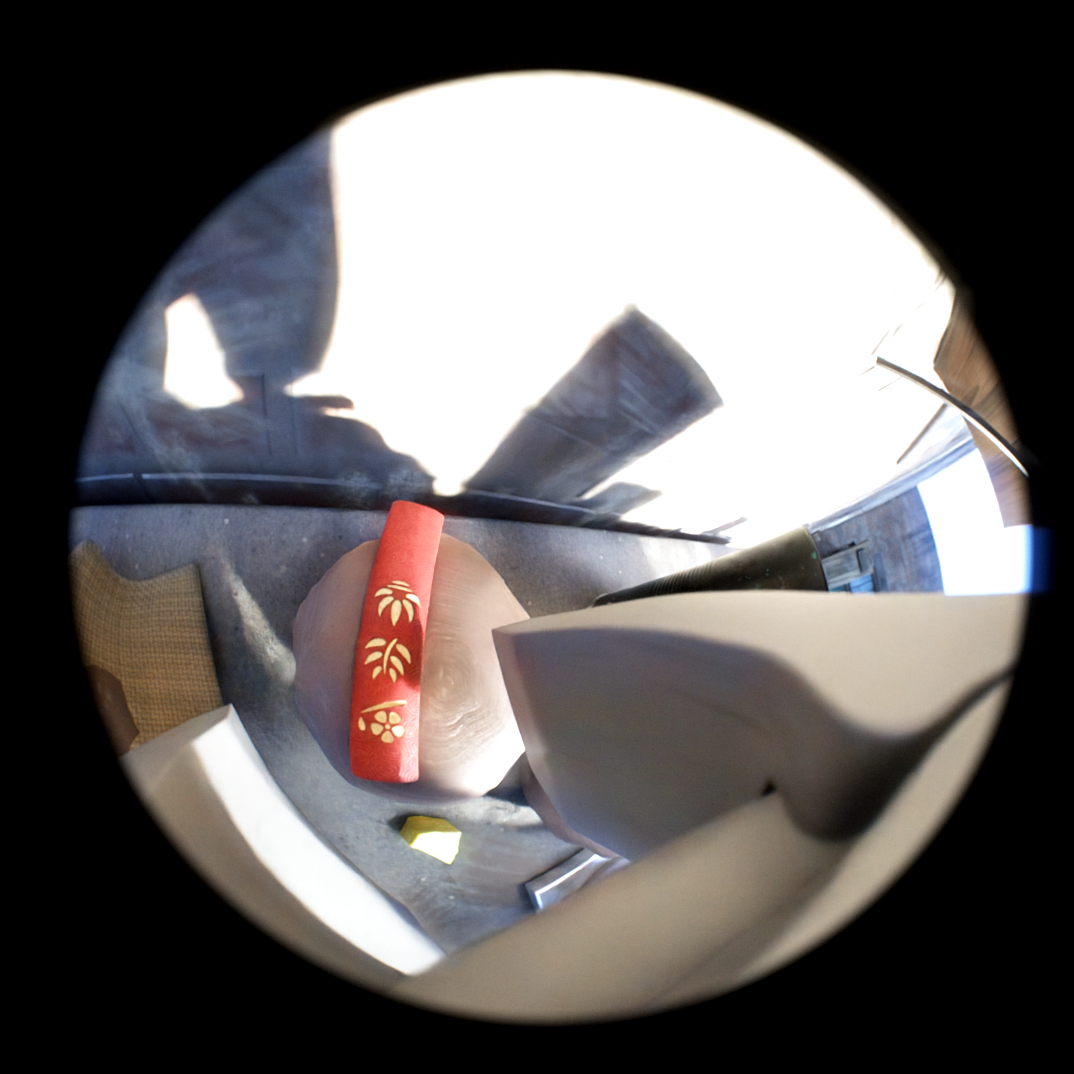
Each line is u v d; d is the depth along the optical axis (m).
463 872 0.090
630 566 0.330
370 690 0.059
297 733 0.083
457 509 0.240
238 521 0.093
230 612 0.078
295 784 0.066
